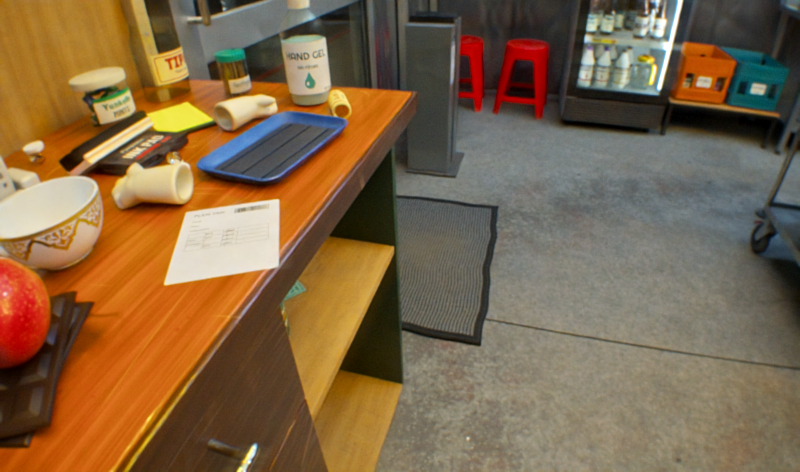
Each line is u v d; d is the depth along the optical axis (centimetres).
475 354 137.7
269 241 39.8
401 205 209.3
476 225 194.6
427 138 224.9
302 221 42.5
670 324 144.9
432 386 128.5
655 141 266.7
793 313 145.3
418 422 119.1
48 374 26.3
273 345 41.8
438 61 201.1
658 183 223.7
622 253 177.3
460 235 188.6
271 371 42.1
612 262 172.8
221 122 61.5
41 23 59.4
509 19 314.7
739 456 104.9
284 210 44.2
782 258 170.9
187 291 34.6
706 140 268.5
